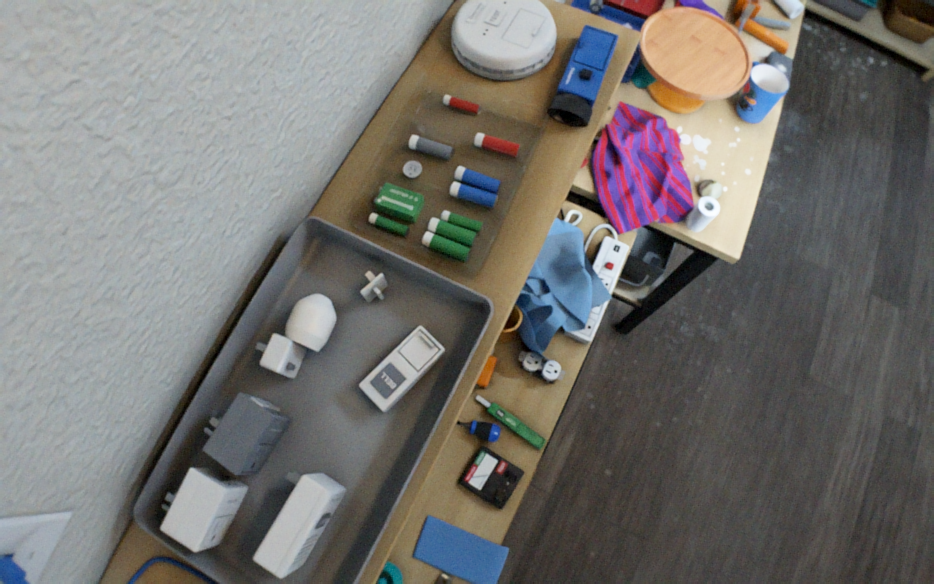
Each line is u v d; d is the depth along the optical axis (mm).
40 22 203
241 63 346
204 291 424
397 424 465
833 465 1624
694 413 1698
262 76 374
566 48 598
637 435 1682
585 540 1582
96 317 318
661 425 1689
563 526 1598
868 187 1959
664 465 1648
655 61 1000
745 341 1771
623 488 1630
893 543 1528
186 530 391
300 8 376
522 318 909
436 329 492
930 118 2074
